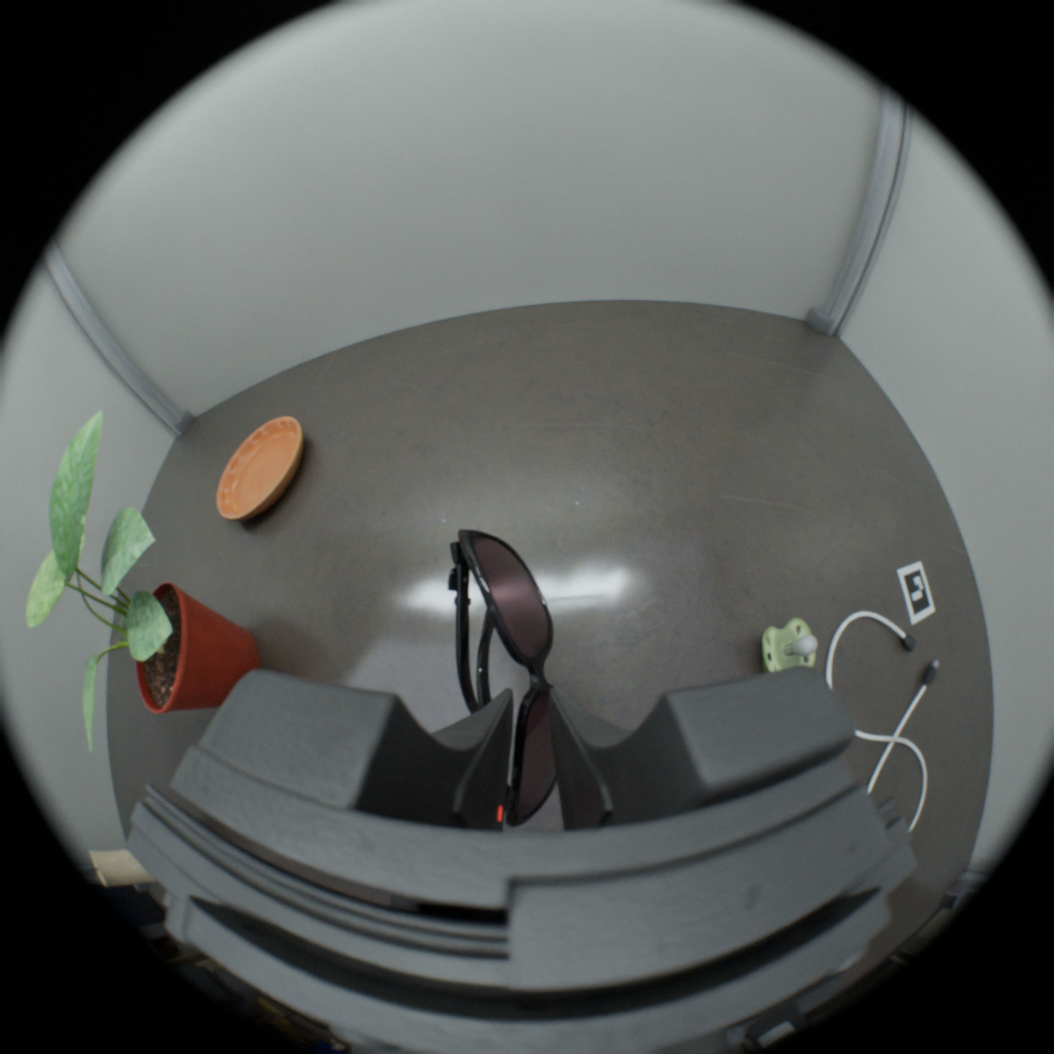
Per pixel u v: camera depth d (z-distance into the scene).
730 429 0.309
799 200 0.217
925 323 0.192
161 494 0.390
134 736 0.184
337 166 0.191
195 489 0.369
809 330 0.407
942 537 0.220
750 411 0.320
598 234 0.340
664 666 0.221
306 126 0.115
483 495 0.297
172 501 0.371
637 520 0.273
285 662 0.241
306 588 0.273
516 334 0.411
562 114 0.175
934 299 0.152
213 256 0.221
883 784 0.132
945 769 0.102
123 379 0.274
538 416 0.334
